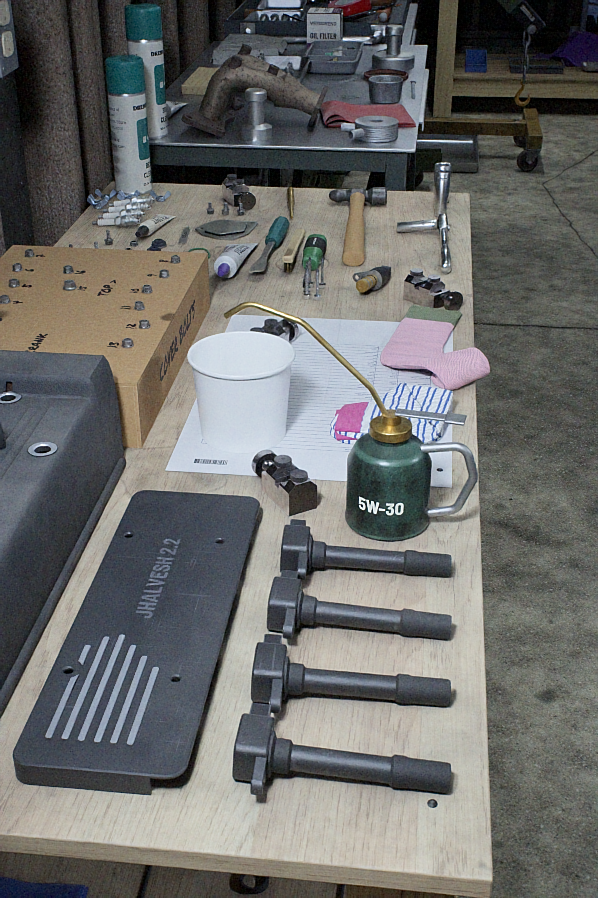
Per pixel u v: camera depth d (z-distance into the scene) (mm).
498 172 4975
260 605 1000
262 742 809
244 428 1213
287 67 2504
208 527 1071
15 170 1929
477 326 3532
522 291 3780
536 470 2775
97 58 2049
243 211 1932
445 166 1957
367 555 1029
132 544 1047
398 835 779
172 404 1333
